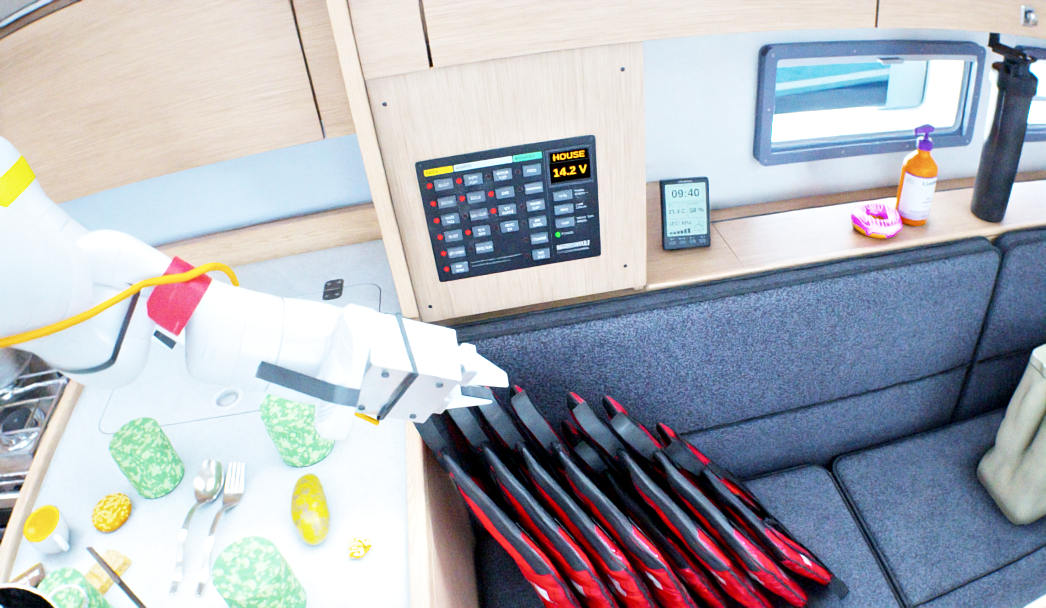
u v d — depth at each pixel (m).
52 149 0.982
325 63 0.997
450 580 0.846
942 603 1.007
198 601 0.688
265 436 0.892
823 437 1.293
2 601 0.472
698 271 1.152
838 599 1.050
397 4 0.763
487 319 1.083
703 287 1.099
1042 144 1.514
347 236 1.273
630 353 1.094
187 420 0.931
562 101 0.891
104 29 0.886
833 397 1.238
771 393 1.195
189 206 1.282
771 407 1.221
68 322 0.311
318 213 1.333
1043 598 0.704
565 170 0.951
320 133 1.066
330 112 1.048
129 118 0.984
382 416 0.518
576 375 1.102
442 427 0.798
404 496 0.792
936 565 1.064
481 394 0.566
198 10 0.906
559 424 1.156
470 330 1.069
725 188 1.475
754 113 1.371
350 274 1.197
